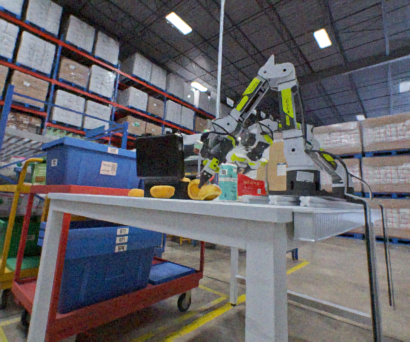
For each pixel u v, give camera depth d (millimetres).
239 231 349
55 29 8825
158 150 828
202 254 1783
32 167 2450
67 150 1328
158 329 1428
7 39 7678
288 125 693
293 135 683
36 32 8408
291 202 574
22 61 7967
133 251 1374
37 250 2043
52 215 908
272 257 310
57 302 1007
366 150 6265
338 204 672
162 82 12915
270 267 310
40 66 8377
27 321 1367
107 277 1251
